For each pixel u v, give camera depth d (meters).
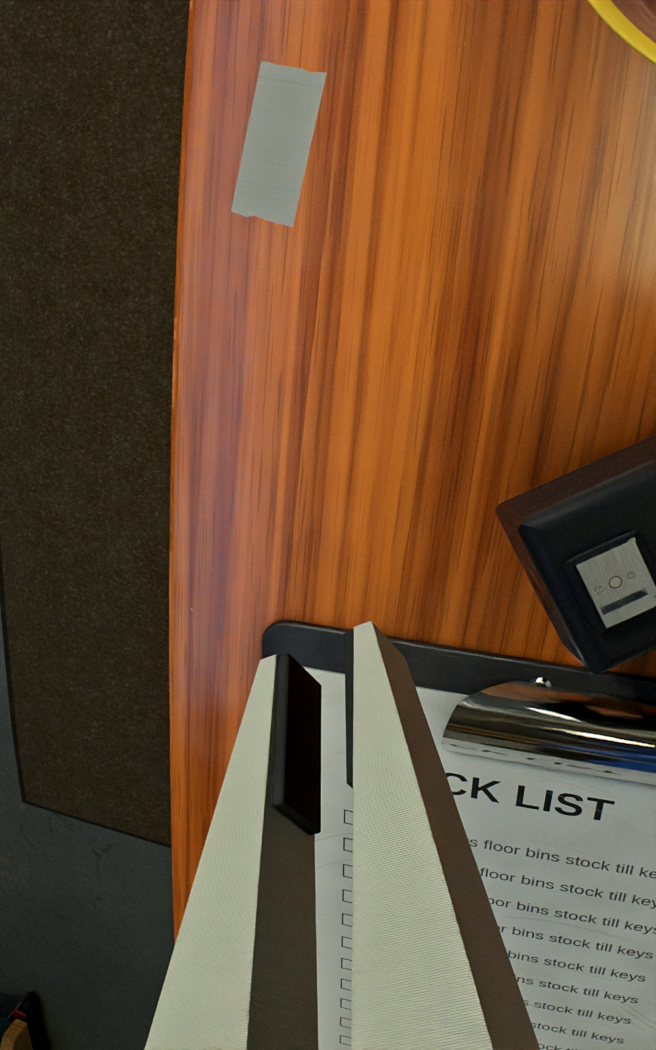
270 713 0.168
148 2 1.161
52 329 1.404
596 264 0.290
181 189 0.317
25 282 1.384
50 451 1.494
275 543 0.364
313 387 0.334
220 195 0.314
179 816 0.440
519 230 0.292
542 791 0.371
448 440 0.328
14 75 1.253
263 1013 0.129
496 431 0.321
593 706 0.343
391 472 0.338
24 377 1.452
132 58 1.200
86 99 1.241
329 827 0.410
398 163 0.294
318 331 0.325
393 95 0.285
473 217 0.294
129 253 1.319
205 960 0.136
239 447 0.351
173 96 1.208
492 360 0.312
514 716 0.346
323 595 0.367
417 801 0.140
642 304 0.291
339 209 0.305
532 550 0.280
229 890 0.144
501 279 0.300
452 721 0.352
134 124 1.238
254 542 0.366
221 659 0.394
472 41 0.271
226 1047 0.123
